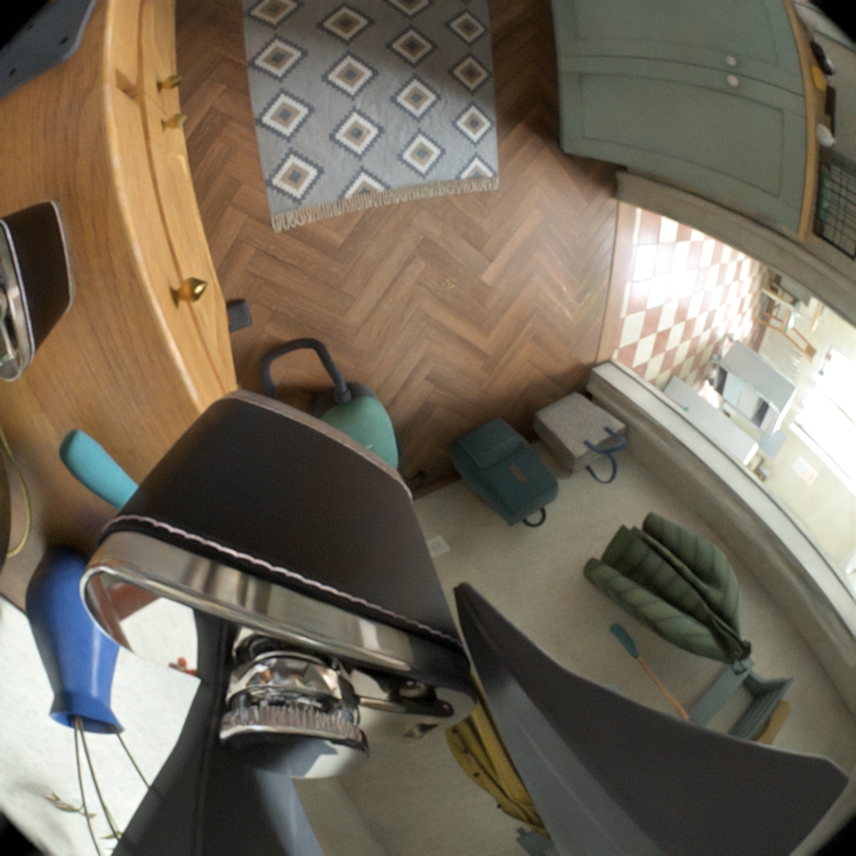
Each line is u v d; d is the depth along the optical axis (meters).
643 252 1.593
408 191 0.982
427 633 0.061
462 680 0.057
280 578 0.051
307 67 0.597
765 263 0.845
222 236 0.806
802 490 3.368
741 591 1.239
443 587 1.482
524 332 1.542
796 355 2.943
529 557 1.546
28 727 0.108
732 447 2.144
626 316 1.828
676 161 0.682
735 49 0.282
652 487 1.728
